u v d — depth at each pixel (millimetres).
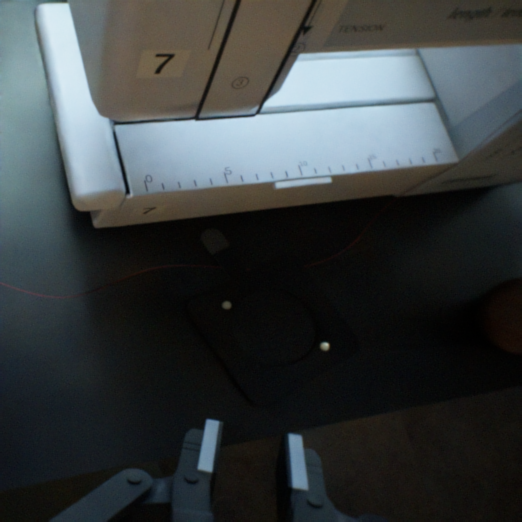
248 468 1088
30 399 361
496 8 237
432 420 1191
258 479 1085
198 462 203
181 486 183
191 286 406
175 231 417
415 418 1185
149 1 190
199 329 397
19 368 365
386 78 391
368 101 382
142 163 333
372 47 243
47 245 395
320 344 407
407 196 467
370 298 430
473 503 1150
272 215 437
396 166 368
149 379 379
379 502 1115
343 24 225
